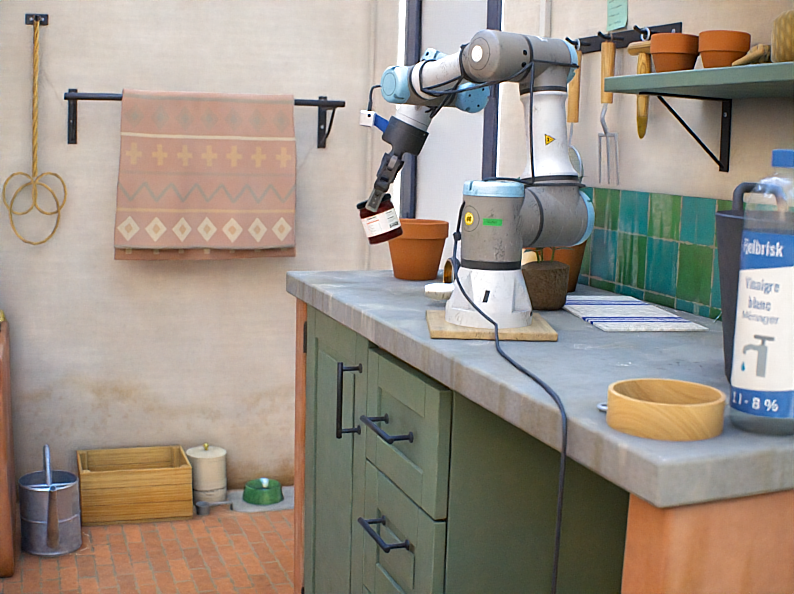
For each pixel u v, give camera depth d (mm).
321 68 3258
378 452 1660
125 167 2916
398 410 1586
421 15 2974
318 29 3237
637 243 1864
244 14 3148
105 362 3144
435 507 1430
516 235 1450
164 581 2592
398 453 1573
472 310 1445
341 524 1880
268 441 3365
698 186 1697
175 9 3072
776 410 931
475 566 1465
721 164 1622
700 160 1690
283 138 3075
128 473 2967
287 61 3217
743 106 1576
